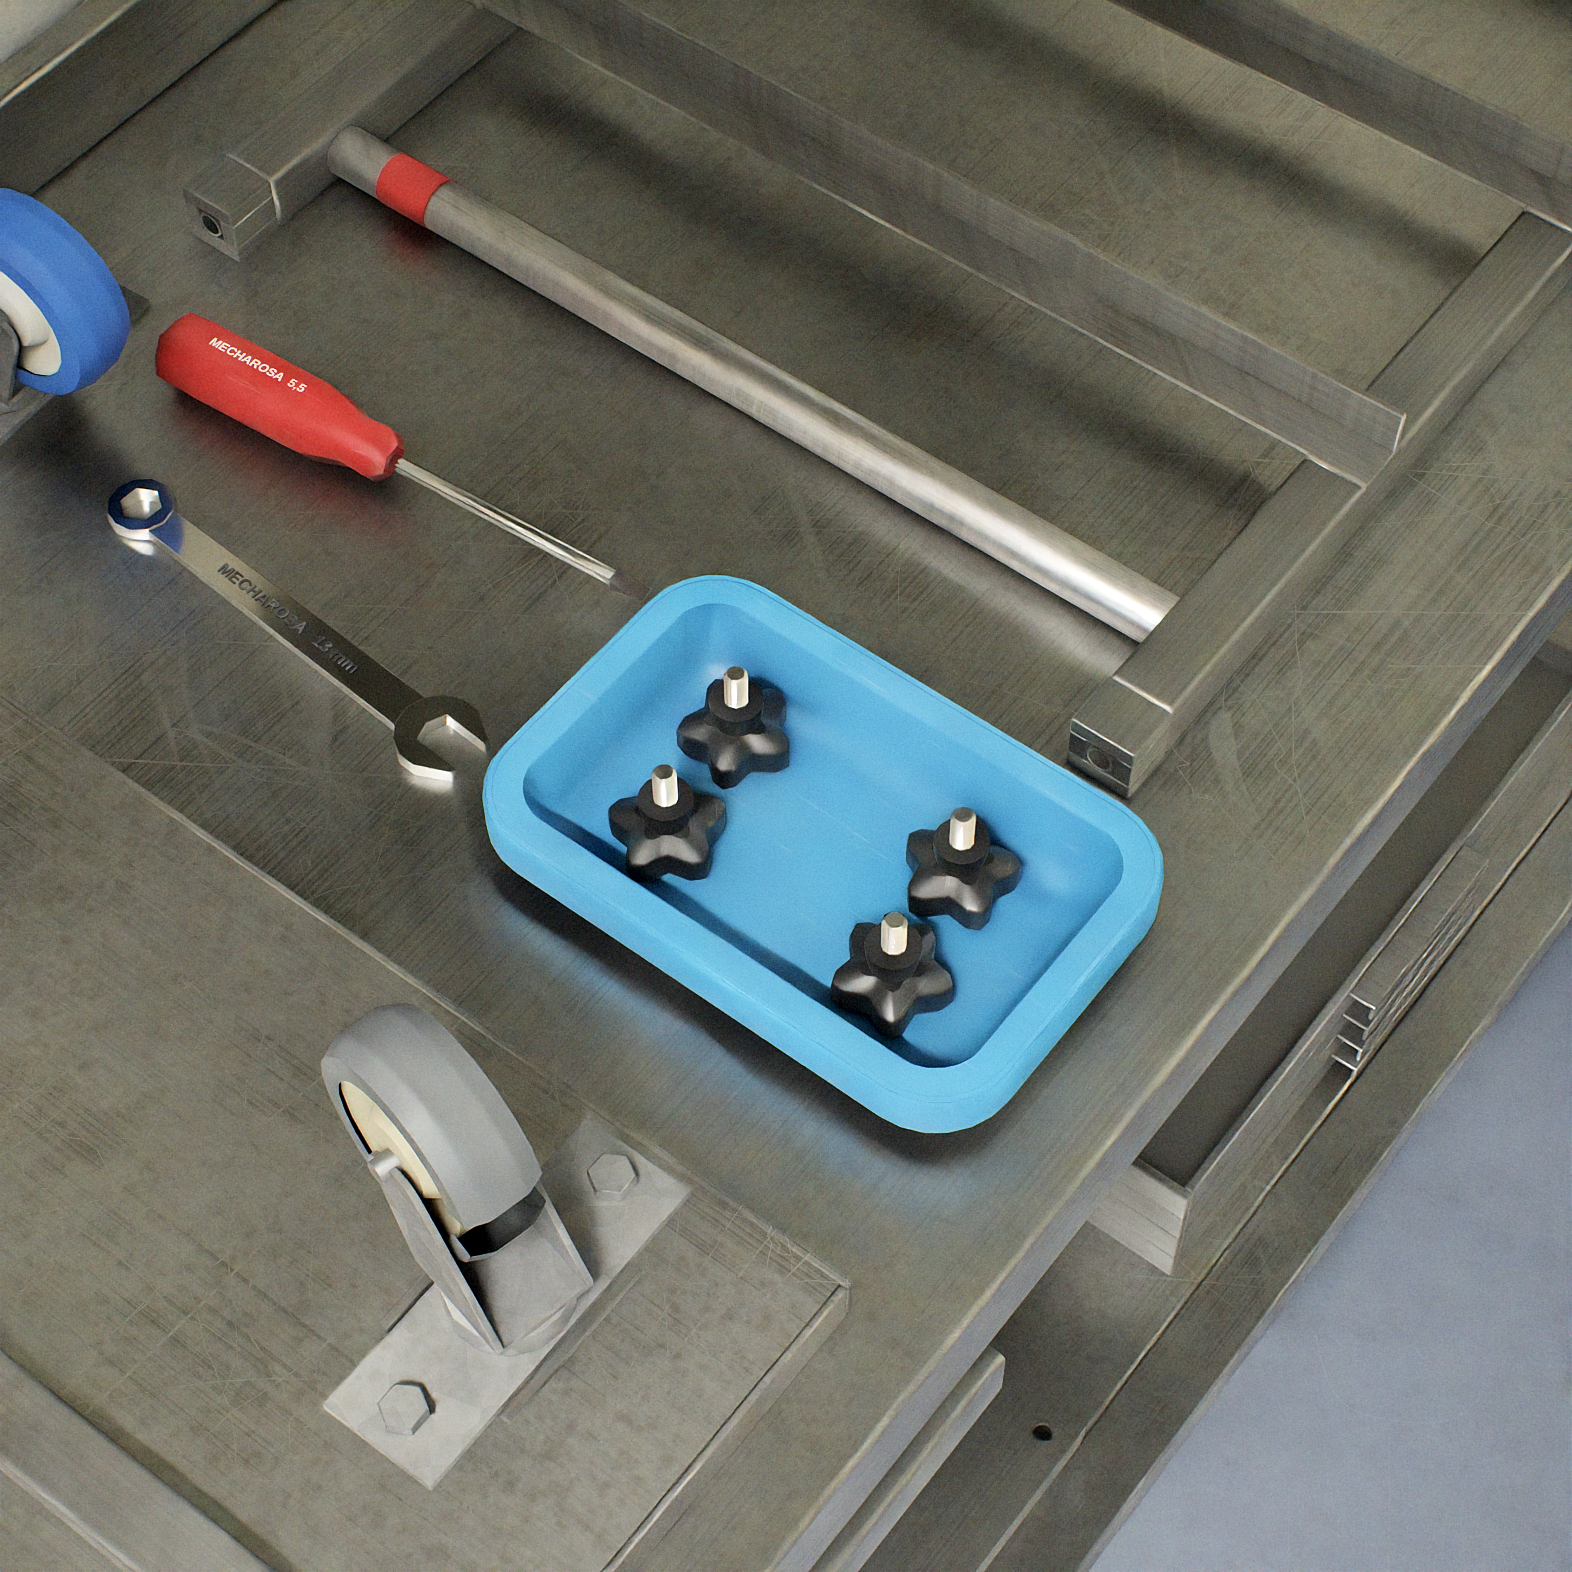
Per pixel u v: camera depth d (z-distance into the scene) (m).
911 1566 1.526
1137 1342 1.614
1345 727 1.028
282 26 1.226
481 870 0.997
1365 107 1.159
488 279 1.147
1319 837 1.003
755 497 1.086
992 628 1.052
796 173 1.140
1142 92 1.203
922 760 1.003
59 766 0.999
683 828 0.981
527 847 0.965
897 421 1.106
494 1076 0.933
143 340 1.130
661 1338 0.884
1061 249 1.101
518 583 1.064
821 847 0.998
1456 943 1.741
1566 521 1.079
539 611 1.057
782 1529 0.870
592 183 1.175
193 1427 0.869
